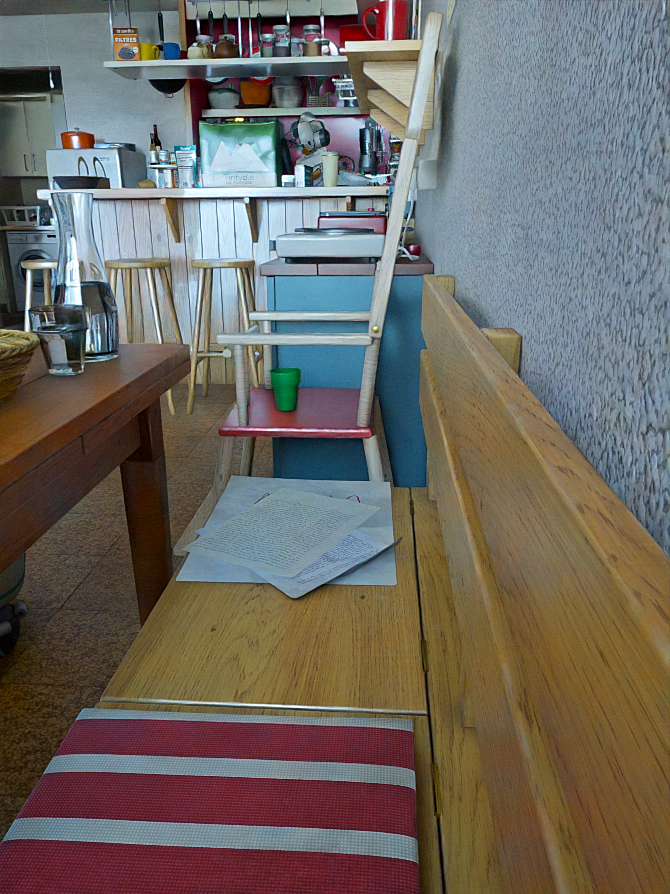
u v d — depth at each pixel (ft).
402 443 5.929
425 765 2.159
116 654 5.264
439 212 5.020
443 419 2.674
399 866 1.678
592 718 0.687
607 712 0.642
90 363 3.403
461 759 2.182
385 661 2.667
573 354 1.394
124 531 7.351
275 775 1.949
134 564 4.006
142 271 13.279
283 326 5.685
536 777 0.964
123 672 2.614
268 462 9.396
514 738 1.079
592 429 1.259
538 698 0.921
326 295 5.581
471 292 3.069
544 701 0.887
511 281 2.096
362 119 17.651
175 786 1.920
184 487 8.539
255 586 3.219
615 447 1.133
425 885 1.771
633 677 0.578
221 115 16.853
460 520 1.870
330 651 2.731
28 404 2.651
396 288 5.523
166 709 2.414
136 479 3.826
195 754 2.034
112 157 16.422
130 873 1.670
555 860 0.841
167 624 2.922
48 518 2.727
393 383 5.769
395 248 3.995
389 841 1.741
